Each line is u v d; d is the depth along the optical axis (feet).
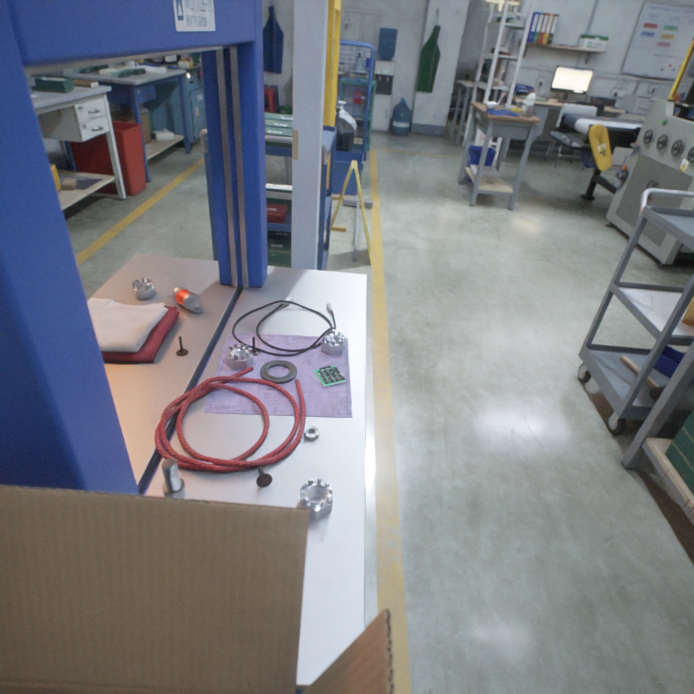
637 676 4.014
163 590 1.162
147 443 2.413
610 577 4.753
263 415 2.661
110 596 1.163
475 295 9.739
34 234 1.029
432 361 7.618
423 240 12.074
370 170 17.549
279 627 1.192
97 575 1.148
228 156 3.282
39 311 1.068
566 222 14.473
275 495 2.222
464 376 7.360
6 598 1.162
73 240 10.138
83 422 1.295
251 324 3.435
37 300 1.058
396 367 7.390
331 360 3.152
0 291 0.968
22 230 0.990
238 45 2.935
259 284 3.884
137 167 12.789
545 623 4.312
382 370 7.288
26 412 1.162
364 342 3.376
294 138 3.856
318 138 3.853
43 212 1.052
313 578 1.907
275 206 7.507
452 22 22.025
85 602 1.167
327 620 1.778
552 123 22.300
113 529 1.119
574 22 20.052
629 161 13.583
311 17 3.390
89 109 10.564
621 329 9.107
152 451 2.372
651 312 6.117
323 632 1.741
